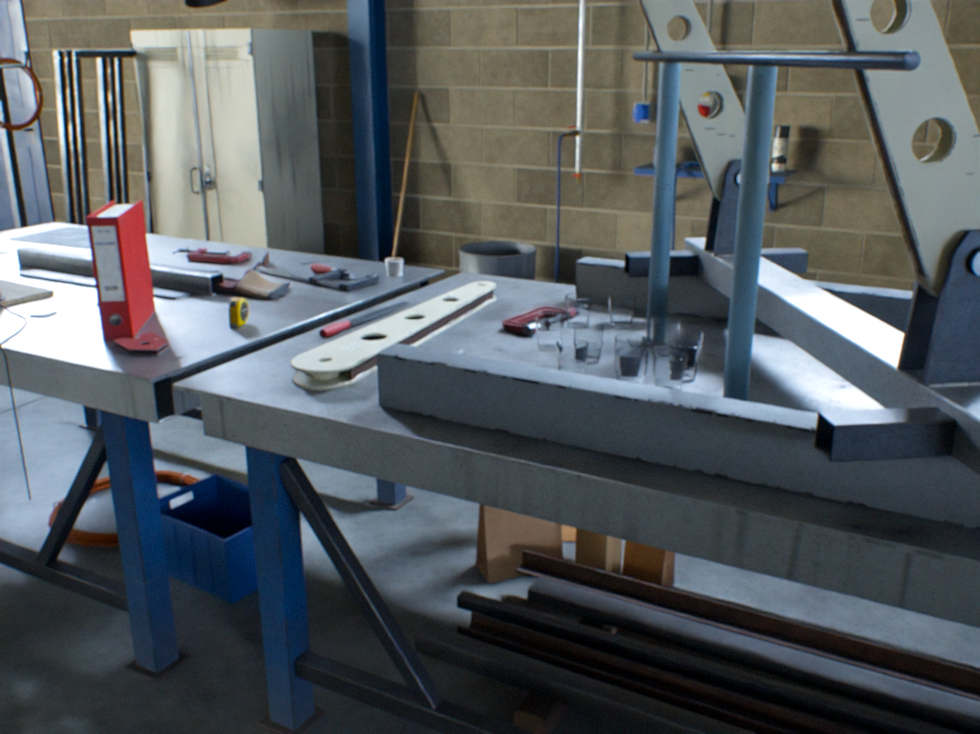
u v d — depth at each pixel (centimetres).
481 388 182.5
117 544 318.0
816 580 153.9
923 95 136.3
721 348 234.9
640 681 236.3
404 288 300.0
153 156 555.5
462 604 267.1
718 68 230.3
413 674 207.9
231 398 202.4
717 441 161.9
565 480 171.9
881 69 124.9
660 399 166.2
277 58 516.3
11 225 728.6
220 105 520.2
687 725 212.9
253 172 522.3
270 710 232.7
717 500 155.4
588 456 172.4
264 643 226.5
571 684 226.7
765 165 167.9
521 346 236.8
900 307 236.2
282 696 228.9
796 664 237.2
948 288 144.0
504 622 254.0
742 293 175.0
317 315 264.9
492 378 180.6
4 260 335.6
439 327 248.3
